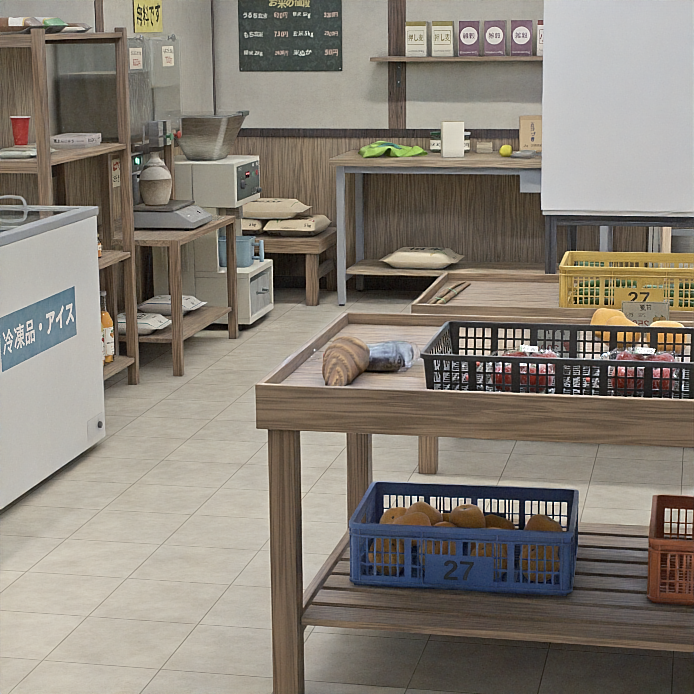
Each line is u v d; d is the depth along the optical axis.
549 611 3.642
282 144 9.224
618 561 3.983
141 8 7.970
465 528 3.740
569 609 3.653
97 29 7.412
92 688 3.762
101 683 3.790
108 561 4.648
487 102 8.933
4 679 3.819
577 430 3.360
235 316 7.863
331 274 9.231
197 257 8.033
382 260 8.814
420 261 8.748
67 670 3.868
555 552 3.788
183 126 7.975
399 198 9.144
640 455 5.714
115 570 4.571
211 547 4.762
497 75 8.892
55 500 5.248
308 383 3.629
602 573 3.890
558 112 5.941
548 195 6.009
